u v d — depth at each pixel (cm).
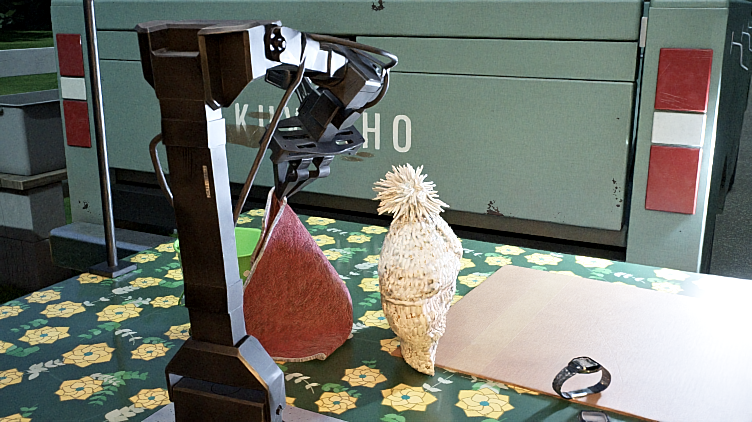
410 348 101.3
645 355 105.6
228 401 64.6
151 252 150.3
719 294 128.8
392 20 180.4
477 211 182.2
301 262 103.6
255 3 196.2
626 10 156.7
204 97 55.5
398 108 185.1
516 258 147.0
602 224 169.5
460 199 183.4
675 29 153.8
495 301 124.7
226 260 60.6
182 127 57.0
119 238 224.8
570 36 163.0
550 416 90.5
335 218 202.3
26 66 387.9
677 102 156.2
